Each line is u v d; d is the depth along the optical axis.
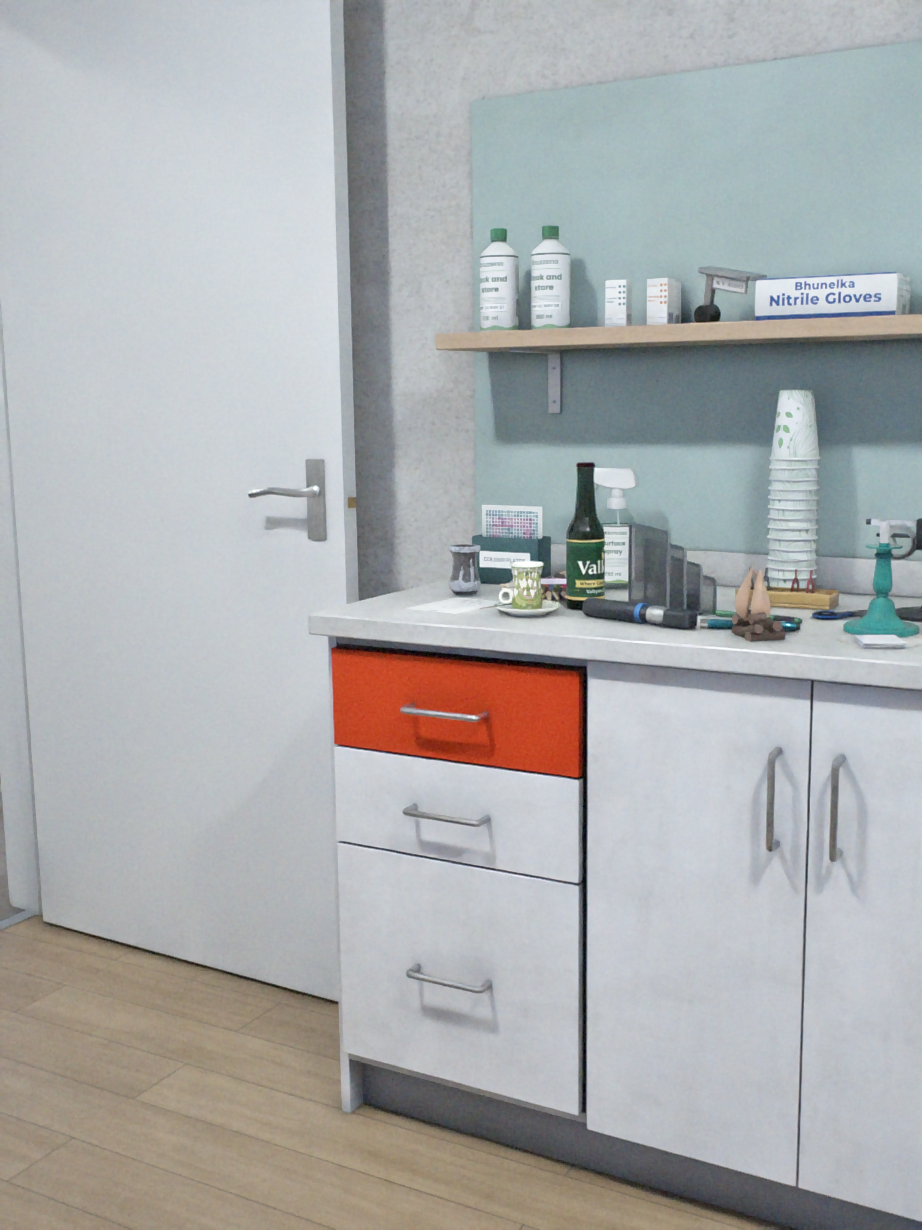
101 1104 2.304
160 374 2.664
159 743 2.817
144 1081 2.380
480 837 2.028
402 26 2.489
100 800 2.937
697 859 1.859
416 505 2.630
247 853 2.733
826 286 2.027
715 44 2.214
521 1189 2.041
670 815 1.869
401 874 2.111
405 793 2.084
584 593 2.082
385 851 2.121
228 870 2.767
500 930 2.036
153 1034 2.556
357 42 2.540
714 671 1.807
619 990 1.951
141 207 2.626
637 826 1.897
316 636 2.556
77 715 2.936
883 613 1.852
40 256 2.788
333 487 2.483
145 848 2.886
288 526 2.552
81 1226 1.965
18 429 2.899
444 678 2.017
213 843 2.778
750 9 2.178
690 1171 2.006
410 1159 2.126
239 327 2.543
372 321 2.616
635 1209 1.988
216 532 2.649
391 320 2.595
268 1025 2.586
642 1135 1.968
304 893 2.668
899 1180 1.785
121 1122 2.246
